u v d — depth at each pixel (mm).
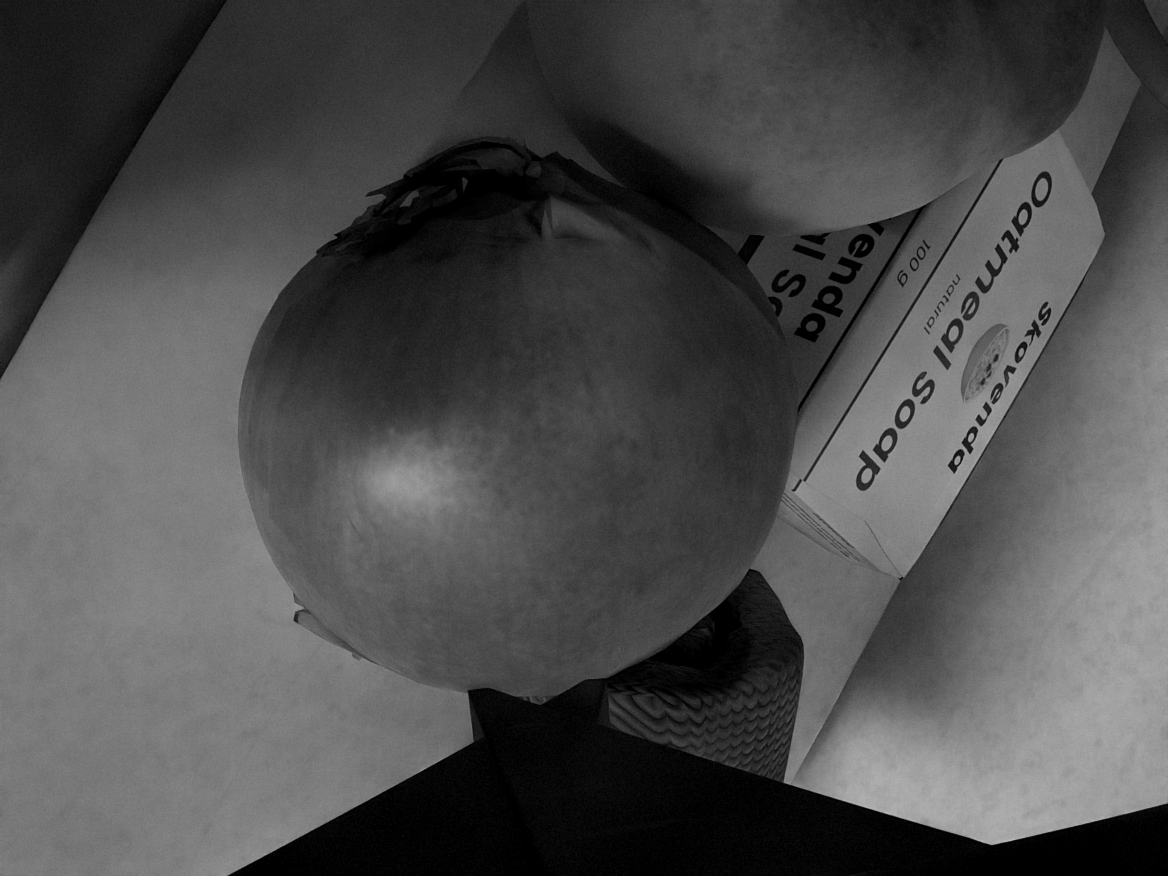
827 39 163
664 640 174
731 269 175
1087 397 347
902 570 276
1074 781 317
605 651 168
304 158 198
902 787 346
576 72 185
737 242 262
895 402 254
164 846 224
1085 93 322
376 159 206
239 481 210
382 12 197
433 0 202
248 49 186
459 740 260
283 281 203
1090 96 324
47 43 167
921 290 247
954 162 184
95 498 195
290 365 164
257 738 229
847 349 239
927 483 270
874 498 260
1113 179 361
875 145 174
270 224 198
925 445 265
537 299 157
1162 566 320
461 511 155
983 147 187
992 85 178
